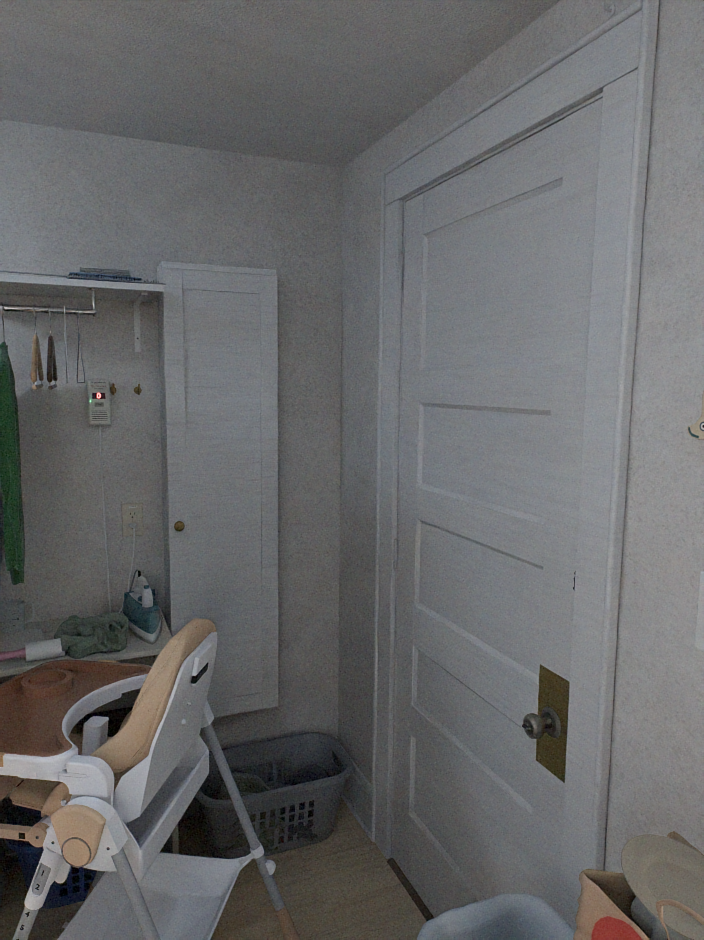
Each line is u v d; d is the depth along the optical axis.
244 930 2.026
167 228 2.286
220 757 1.835
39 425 2.213
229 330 2.274
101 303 2.238
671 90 1.164
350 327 2.480
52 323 2.191
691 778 1.180
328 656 2.705
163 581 2.424
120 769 1.432
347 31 1.533
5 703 1.653
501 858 1.743
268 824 2.303
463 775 1.875
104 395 2.239
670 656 1.209
